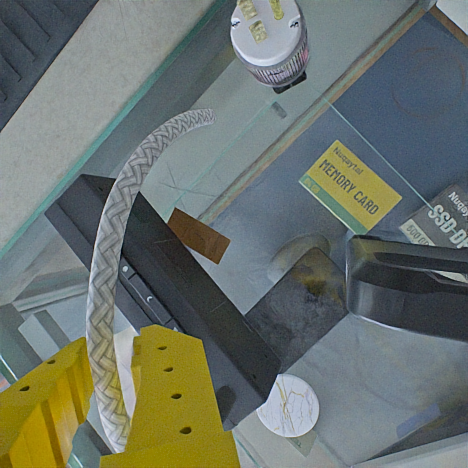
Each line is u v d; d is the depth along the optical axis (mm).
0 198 308
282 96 491
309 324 421
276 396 254
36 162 298
